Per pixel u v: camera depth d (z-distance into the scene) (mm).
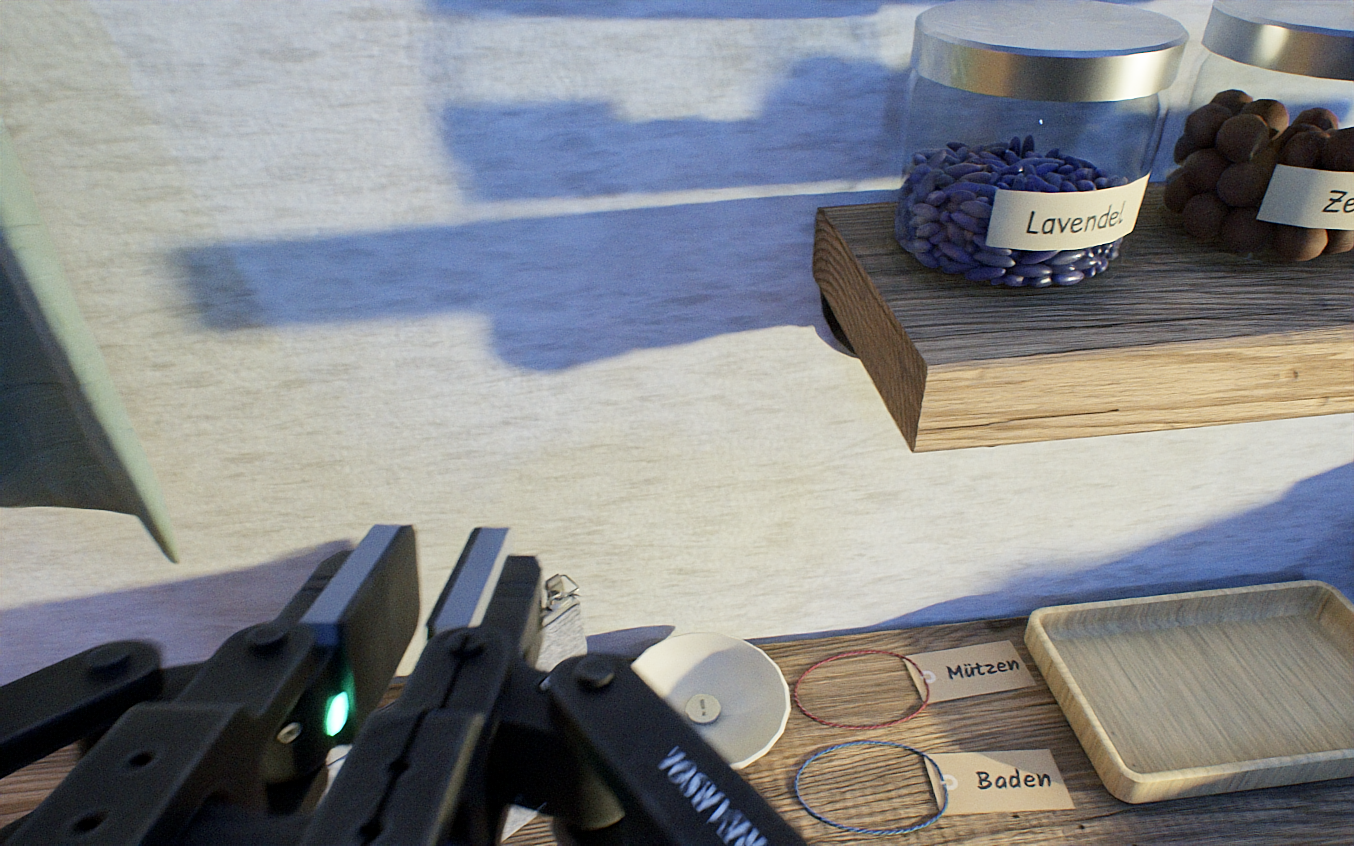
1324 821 463
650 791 99
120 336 406
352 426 448
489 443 464
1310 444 535
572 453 474
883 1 362
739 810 96
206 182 371
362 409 443
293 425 444
